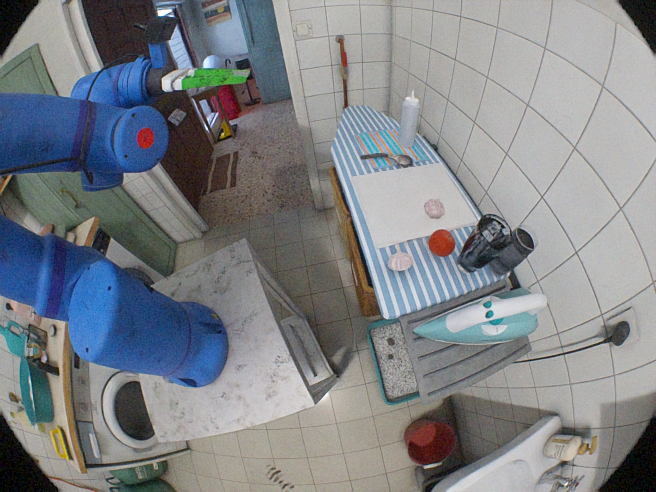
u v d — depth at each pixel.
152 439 0.586
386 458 0.793
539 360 0.371
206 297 0.481
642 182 0.089
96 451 0.233
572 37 0.110
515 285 0.483
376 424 0.922
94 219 0.720
